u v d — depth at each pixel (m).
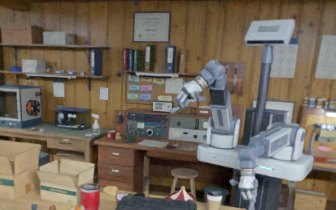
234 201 2.054
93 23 3.817
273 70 3.385
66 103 4.172
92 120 4.124
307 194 3.141
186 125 3.476
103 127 4.103
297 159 1.671
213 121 1.824
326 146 3.417
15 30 3.857
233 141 1.817
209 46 3.511
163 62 3.693
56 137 3.651
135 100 3.882
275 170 1.627
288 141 1.602
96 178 3.893
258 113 1.788
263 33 1.656
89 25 3.839
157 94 3.790
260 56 3.391
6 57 4.262
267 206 1.935
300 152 1.636
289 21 1.623
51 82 4.161
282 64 3.347
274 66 3.373
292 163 1.592
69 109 3.870
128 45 3.762
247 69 3.457
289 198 3.467
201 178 3.822
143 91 3.828
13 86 3.839
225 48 3.470
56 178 1.447
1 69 4.261
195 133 3.469
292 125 1.622
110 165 3.439
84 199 1.402
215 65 1.327
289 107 3.404
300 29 3.228
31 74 3.949
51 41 3.772
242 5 3.325
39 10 3.972
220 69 1.318
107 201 1.537
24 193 1.566
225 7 3.375
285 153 1.625
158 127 3.563
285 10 3.225
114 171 3.442
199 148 1.874
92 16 3.801
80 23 3.863
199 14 3.463
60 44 3.743
